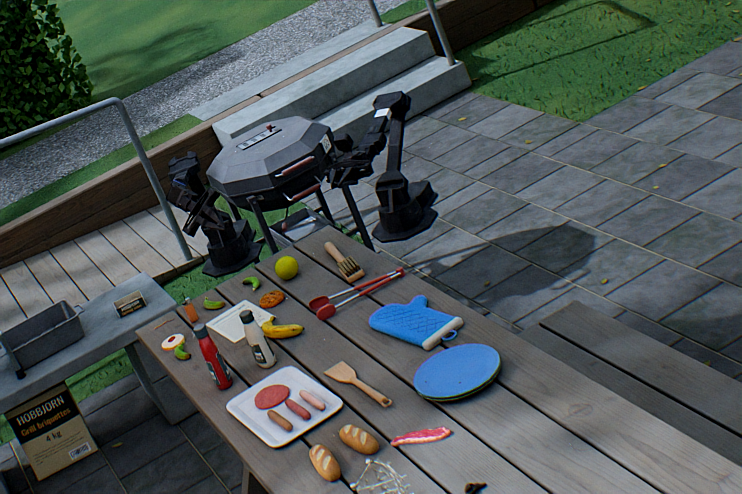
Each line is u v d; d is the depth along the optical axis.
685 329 4.328
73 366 4.877
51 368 4.876
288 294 4.039
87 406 5.512
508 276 5.115
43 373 4.863
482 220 5.645
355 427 3.123
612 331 3.675
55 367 4.870
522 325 4.746
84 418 5.422
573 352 3.656
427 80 7.107
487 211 5.706
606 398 2.901
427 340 3.383
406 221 4.052
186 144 7.373
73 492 4.917
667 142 5.634
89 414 5.445
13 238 7.135
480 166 6.171
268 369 3.622
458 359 3.260
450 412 3.089
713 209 4.965
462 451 2.931
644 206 5.198
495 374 3.125
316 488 3.021
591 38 7.139
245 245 4.371
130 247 6.846
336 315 3.754
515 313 4.843
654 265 4.771
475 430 2.984
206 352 3.578
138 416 5.256
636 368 3.473
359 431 3.093
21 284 6.810
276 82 7.646
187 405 5.080
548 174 5.810
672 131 5.713
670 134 5.693
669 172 5.375
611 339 3.641
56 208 7.187
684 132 5.658
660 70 6.374
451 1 7.775
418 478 2.904
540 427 2.899
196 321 4.081
